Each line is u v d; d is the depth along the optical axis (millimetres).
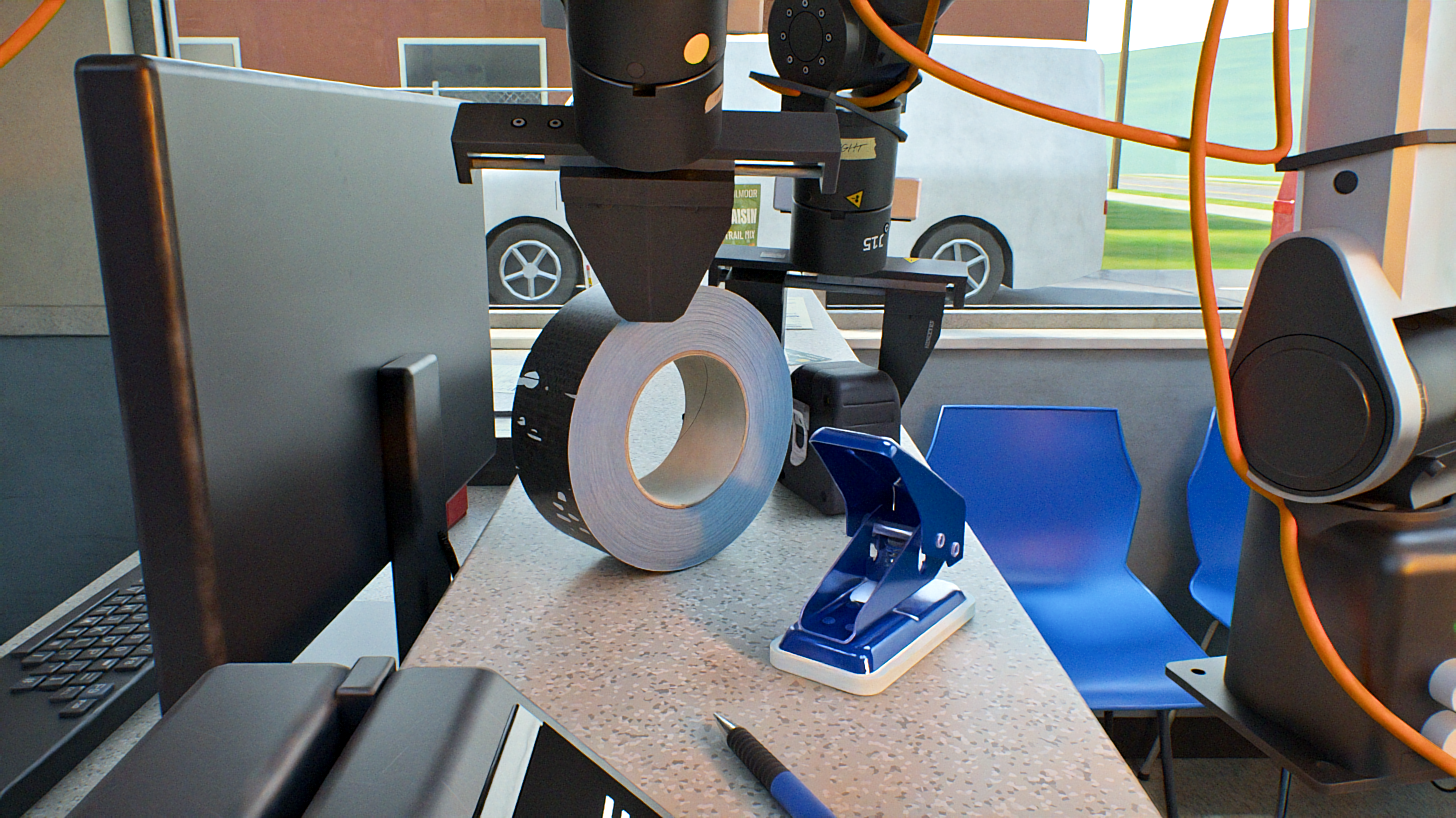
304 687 156
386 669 162
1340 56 358
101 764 685
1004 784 368
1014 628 488
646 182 419
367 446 699
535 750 152
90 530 2190
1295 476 370
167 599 515
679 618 497
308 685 156
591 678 441
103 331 2081
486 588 531
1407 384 345
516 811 138
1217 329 374
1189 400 2146
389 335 734
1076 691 432
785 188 671
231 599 531
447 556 781
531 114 425
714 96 396
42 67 1977
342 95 652
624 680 440
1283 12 362
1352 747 367
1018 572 2081
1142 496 2193
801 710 416
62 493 2171
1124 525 2055
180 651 522
